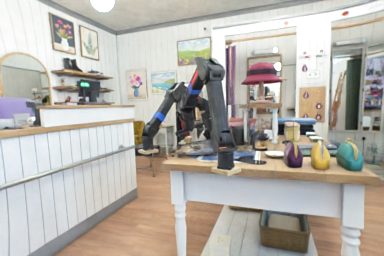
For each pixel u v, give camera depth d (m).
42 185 1.549
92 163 1.981
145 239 1.780
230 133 0.830
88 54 4.446
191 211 2.223
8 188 1.359
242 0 3.876
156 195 2.655
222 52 3.226
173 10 4.190
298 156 0.855
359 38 3.724
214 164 0.953
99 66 4.772
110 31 5.066
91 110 1.946
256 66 1.419
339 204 0.828
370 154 3.658
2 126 1.485
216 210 2.226
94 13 4.191
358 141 3.882
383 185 2.756
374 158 3.674
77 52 4.231
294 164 0.860
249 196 0.938
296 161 0.856
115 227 1.976
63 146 1.705
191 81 0.999
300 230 1.376
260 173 0.864
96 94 2.423
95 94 2.409
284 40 4.095
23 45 3.329
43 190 1.556
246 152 1.171
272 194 0.905
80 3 3.781
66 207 1.734
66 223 1.731
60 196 1.682
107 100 5.004
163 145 4.844
